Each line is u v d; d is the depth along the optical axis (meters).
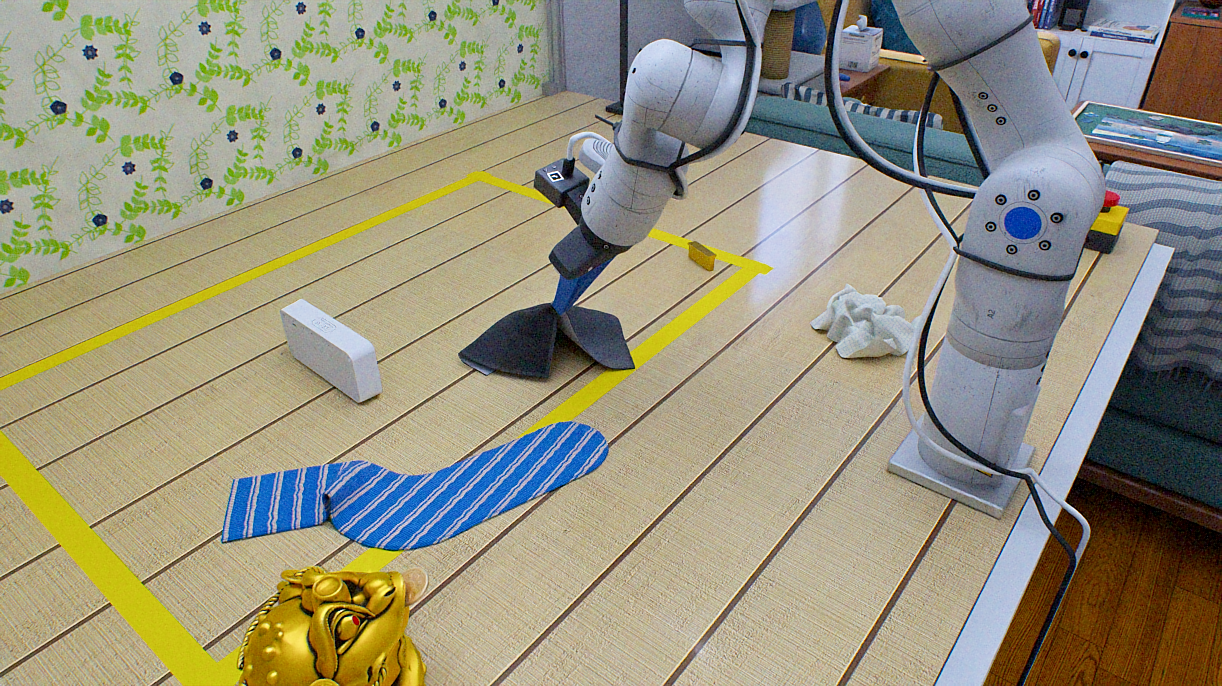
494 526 0.801
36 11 1.118
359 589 0.616
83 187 1.241
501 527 0.800
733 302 1.150
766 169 1.560
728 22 0.645
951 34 0.663
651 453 0.887
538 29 1.895
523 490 0.838
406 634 0.698
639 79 0.647
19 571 0.759
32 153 1.172
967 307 0.743
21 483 0.858
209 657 0.680
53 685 0.659
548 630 0.699
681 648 0.683
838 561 0.758
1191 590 1.670
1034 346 0.731
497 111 1.872
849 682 0.654
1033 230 0.670
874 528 0.792
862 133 1.706
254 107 1.415
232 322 1.123
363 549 0.778
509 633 0.697
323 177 1.556
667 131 0.672
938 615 0.706
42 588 0.742
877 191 1.467
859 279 1.200
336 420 0.942
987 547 0.769
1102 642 1.571
